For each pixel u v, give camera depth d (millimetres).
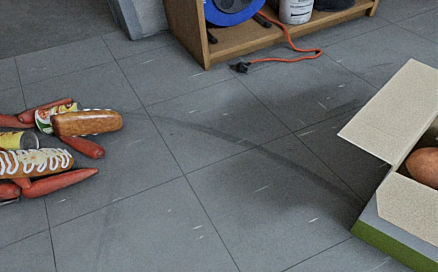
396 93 550
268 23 1092
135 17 1162
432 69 590
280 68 1043
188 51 1142
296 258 624
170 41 1205
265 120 885
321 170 758
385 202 428
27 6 1473
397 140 493
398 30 1137
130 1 1115
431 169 582
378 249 626
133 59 1139
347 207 689
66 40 1255
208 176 768
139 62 1123
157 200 732
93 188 769
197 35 983
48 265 651
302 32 1154
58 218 721
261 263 621
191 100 966
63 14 1405
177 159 811
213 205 713
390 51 1059
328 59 1056
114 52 1177
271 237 655
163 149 838
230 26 1134
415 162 600
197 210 707
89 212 725
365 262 612
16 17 1405
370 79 971
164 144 850
